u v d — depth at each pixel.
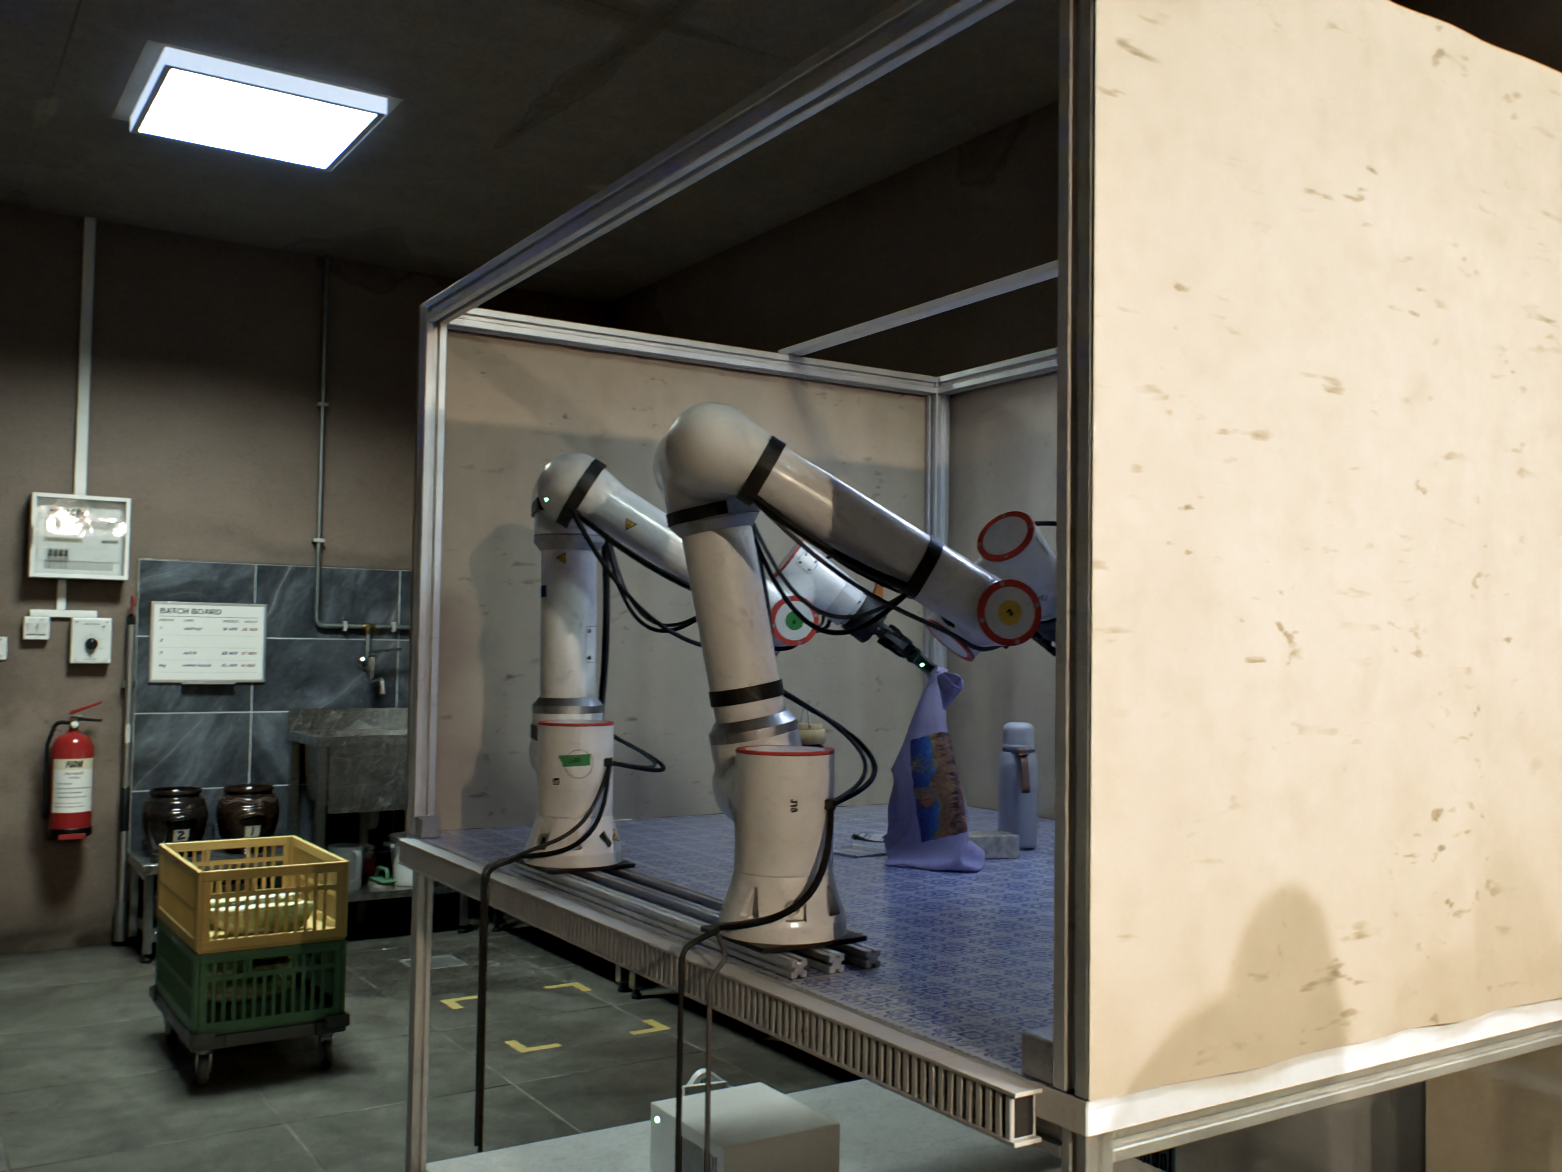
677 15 3.592
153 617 5.474
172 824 5.199
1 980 4.786
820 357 5.108
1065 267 1.151
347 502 5.929
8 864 5.191
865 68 1.429
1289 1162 2.594
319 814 5.363
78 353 5.372
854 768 3.132
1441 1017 1.341
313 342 5.869
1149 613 1.146
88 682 5.358
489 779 2.670
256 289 5.746
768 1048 4.109
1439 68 1.386
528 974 4.983
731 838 2.566
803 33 3.686
